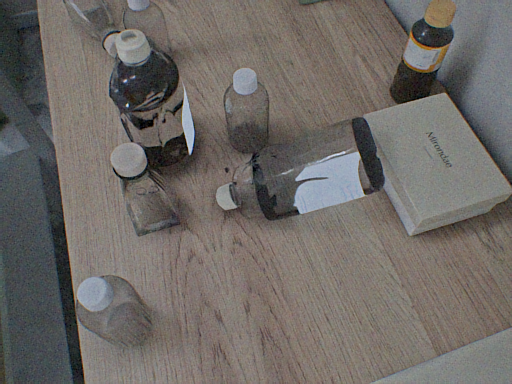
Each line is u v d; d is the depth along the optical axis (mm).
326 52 777
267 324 557
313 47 784
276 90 739
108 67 772
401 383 521
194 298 575
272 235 614
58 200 1657
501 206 628
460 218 609
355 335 549
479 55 654
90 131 708
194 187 654
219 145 689
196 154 682
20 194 1400
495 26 609
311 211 631
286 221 624
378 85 739
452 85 735
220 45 792
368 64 761
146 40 510
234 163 673
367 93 731
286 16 823
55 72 770
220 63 771
